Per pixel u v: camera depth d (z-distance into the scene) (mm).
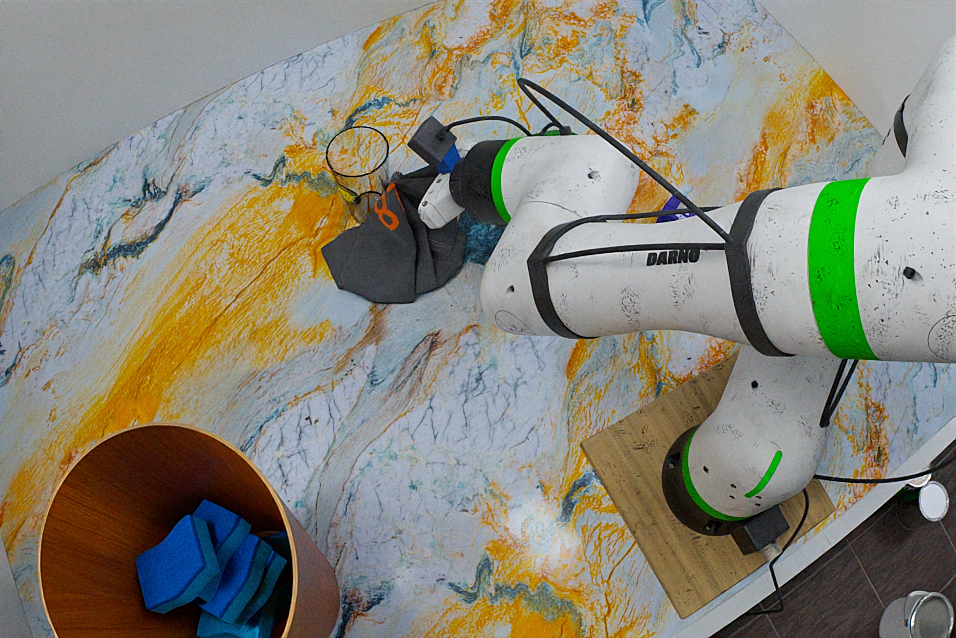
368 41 1241
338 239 1053
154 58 1052
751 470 690
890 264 372
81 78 991
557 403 979
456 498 928
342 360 1000
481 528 913
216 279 1048
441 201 852
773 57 1252
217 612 666
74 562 569
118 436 567
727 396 758
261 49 1172
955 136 367
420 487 933
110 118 1102
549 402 980
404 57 1224
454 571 890
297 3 1123
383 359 1001
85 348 1001
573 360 1003
